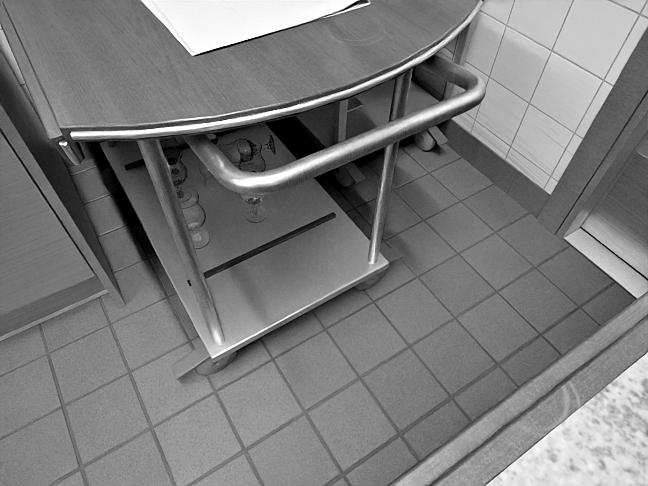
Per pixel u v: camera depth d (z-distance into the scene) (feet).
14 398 3.407
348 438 3.264
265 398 3.433
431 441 3.259
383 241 4.382
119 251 4.260
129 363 3.588
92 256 3.348
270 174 1.411
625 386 0.933
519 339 3.761
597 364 0.974
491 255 4.290
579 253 4.325
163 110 1.497
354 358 3.638
